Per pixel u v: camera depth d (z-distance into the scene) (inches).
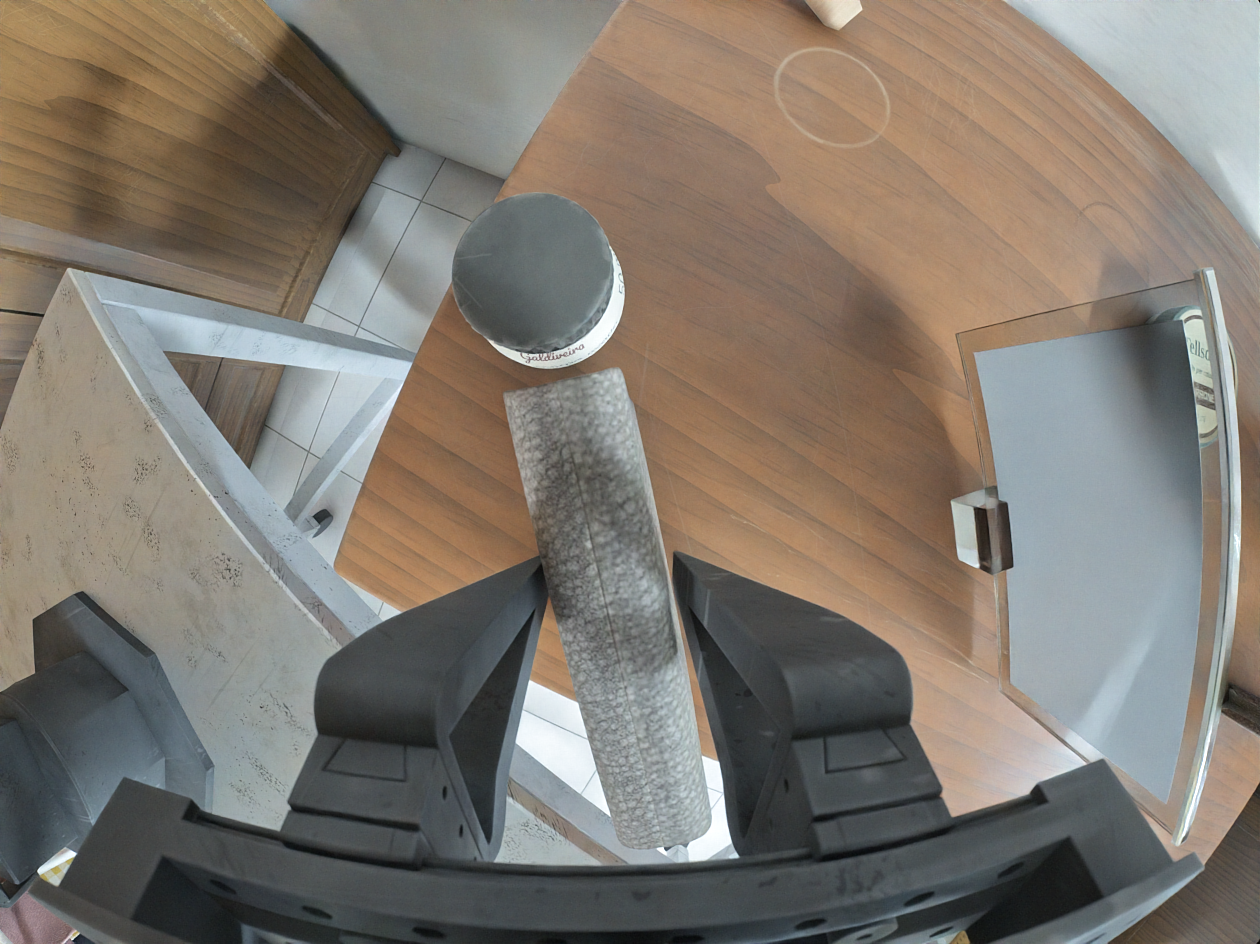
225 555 9.77
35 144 11.76
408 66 24.65
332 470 34.53
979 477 8.41
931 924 2.28
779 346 8.30
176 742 10.02
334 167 32.56
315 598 10.36
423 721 2.56
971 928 2.39
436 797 2.45
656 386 8.41
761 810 3.06
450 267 40.90
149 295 12.15
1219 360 3.06
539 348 6.82
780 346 8.30
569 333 6.53
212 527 9.72
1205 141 6.89
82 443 9.65
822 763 2.49
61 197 14.43
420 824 2.17
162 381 10.62
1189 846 9.36
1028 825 1.98
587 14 15.61
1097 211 7.77
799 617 3.52
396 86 28.06
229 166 23.65
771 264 8.16
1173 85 6.39
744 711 4.09
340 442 34.28
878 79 7.71
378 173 40.12
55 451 9.71
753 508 8.57
